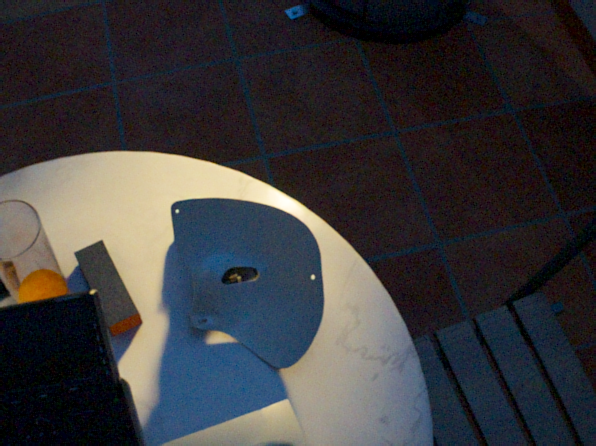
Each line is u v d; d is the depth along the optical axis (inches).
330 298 32.16
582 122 74.45
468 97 75.56
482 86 76.39
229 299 30.93
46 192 34.49
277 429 21.53
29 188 34.59
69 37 78.69
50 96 74.51
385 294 32.37
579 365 41.25
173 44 78.22
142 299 31.89
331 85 75.78
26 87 75.05
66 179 34.89
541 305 43.18
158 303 31.82
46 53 77.49
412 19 78.14
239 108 73.99
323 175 70.24
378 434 29.17
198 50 77.83
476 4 82.65
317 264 29.85
